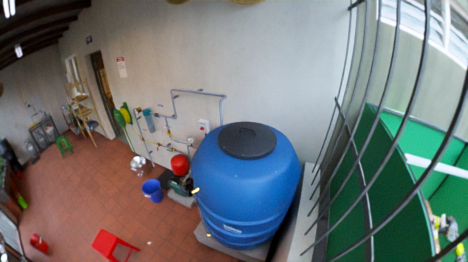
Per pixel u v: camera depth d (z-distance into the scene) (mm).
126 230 1602
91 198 1920
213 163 896
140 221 1749
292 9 856
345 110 1040
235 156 880
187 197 2046
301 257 726
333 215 896
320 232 1566
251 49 1129
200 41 1252
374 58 404
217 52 1249
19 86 1855
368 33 699
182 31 1261
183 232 1684
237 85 1334
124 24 1459
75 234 1329
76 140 3287
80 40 2041
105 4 1396
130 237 1531
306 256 725
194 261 1383
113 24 1523
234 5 989
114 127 3314
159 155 2512
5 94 1407
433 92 563
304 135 1303
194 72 1439
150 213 1872
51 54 2642
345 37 798
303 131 1289
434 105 591
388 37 631
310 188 1169
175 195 2066
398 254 209
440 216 459
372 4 577
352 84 927
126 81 1946
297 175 934
